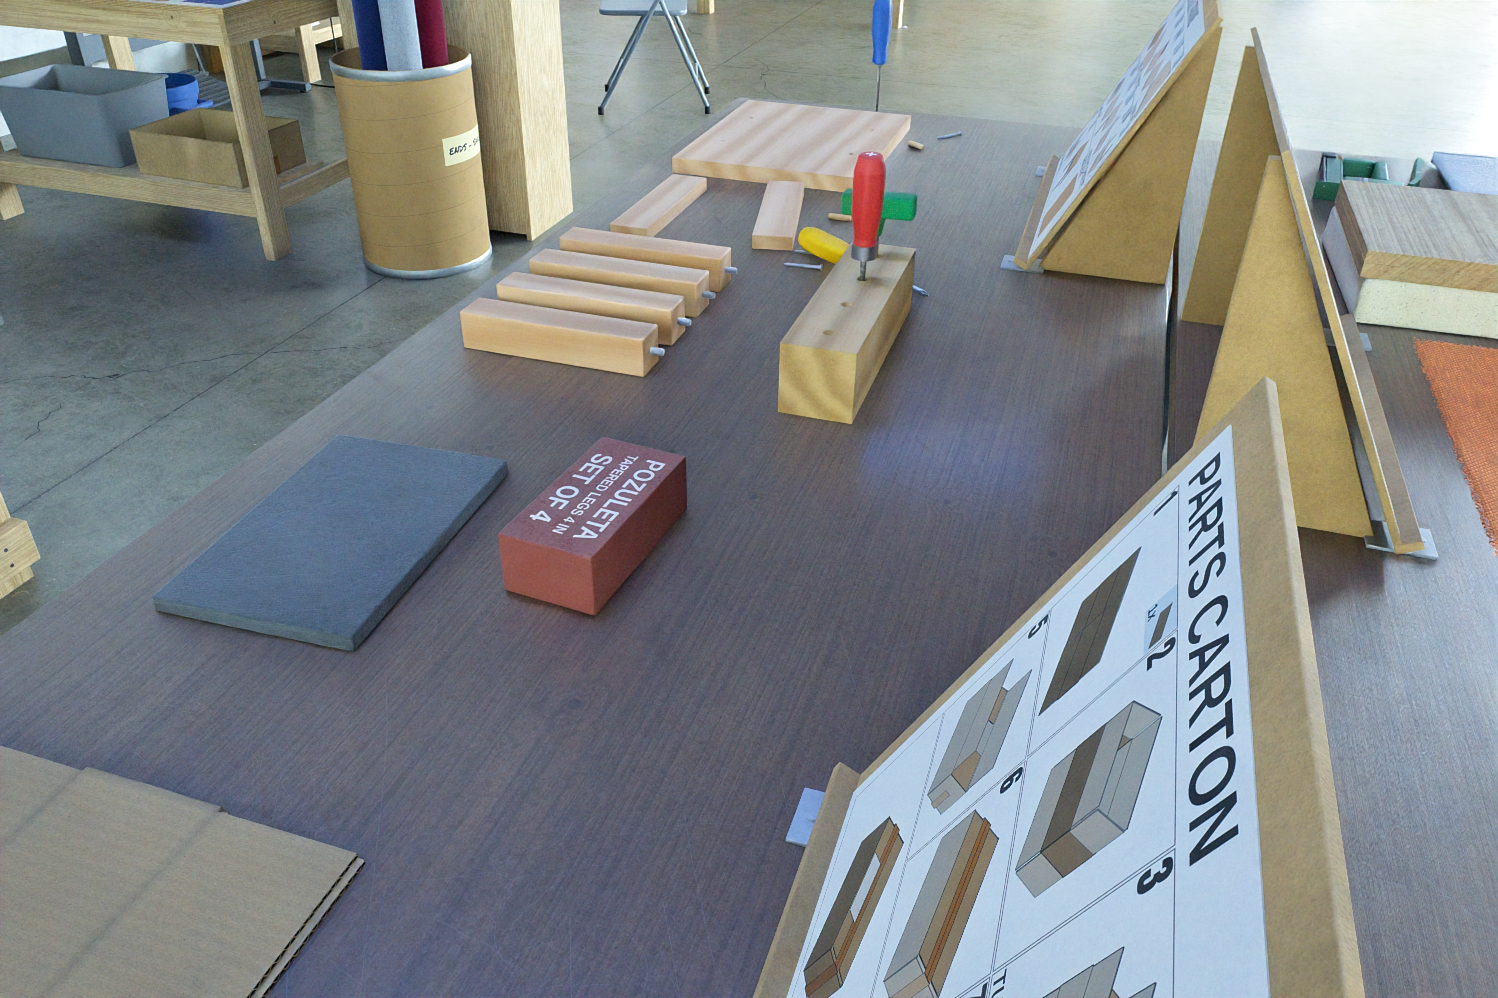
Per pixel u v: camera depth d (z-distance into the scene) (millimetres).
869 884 530
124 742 693
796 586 833
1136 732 381
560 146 3919
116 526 2393
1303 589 350
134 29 3357
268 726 706
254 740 696
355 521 874
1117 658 431
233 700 725
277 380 2962
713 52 6381
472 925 587
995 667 554
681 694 735
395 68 3271
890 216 1168
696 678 748
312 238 3837
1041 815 409
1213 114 5376
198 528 885
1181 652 386
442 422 1032
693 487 945
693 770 680
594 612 799
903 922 465
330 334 3202
